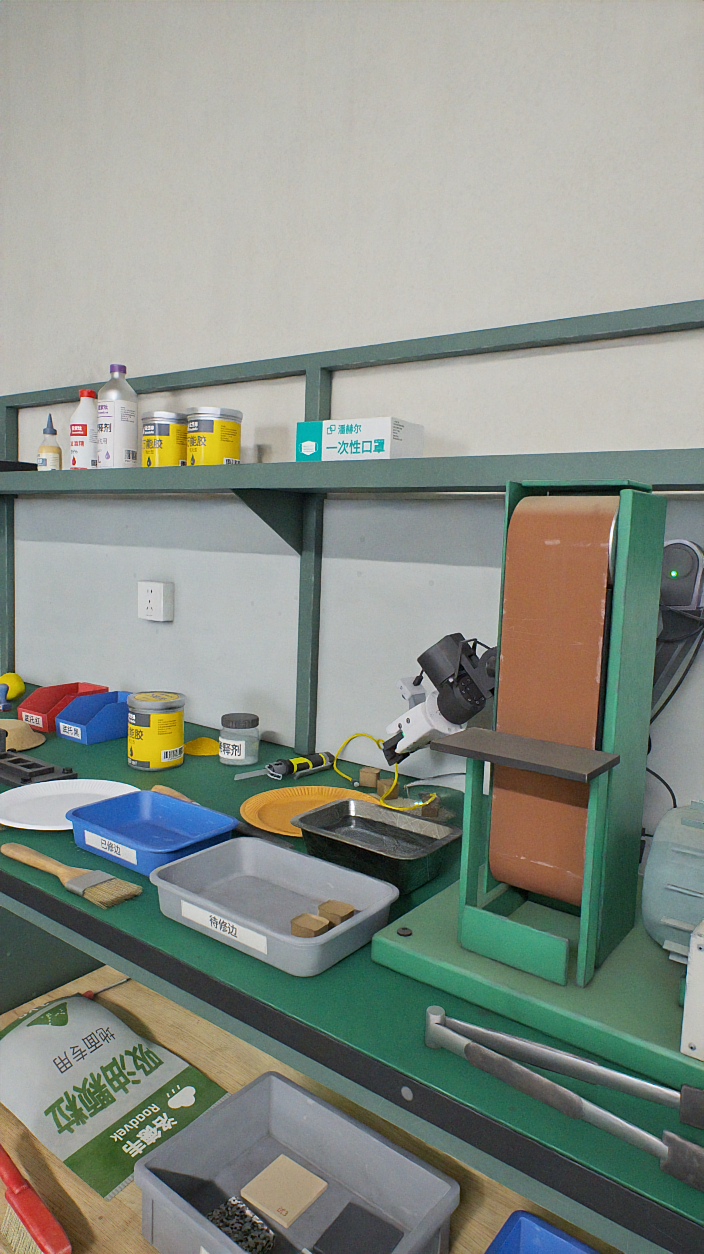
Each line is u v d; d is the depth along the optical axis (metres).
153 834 1.131
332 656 1.548
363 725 1.513
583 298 1.231
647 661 0.796
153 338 1.822
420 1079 0.640
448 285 1.367
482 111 1.311
